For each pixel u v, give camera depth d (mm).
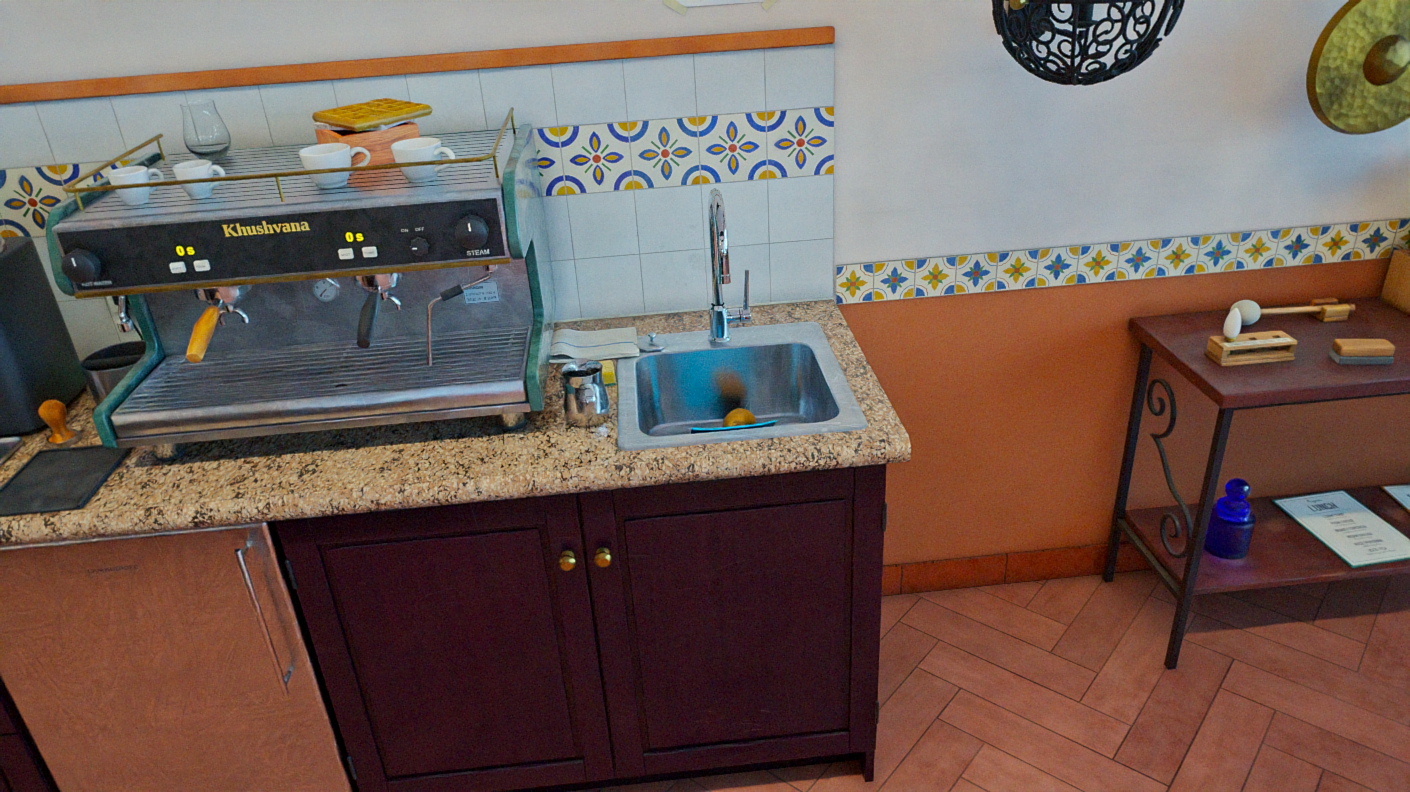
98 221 1618
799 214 2232
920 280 2341
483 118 2075
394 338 1951
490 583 1837
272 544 1762
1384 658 2448
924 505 2650
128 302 2159
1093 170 2256
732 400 2169
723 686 2006
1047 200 2280
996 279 2357
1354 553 2438
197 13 1946
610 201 2180
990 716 2354
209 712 1922
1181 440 2624
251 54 1990
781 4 2033
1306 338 2273
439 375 1792
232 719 1935
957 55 2111
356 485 1702
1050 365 2483
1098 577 2788
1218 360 2179
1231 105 2213
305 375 1919
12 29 1931
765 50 2061
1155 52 2144
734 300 2315
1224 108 2215
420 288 1925
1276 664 2451
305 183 1749
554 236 2206
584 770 2080
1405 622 2557
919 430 2539
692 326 2234
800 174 2189
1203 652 2503
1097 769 2199
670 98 2089
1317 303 2367
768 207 2218
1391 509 2597
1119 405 2556
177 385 1911
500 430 1848
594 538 1808
